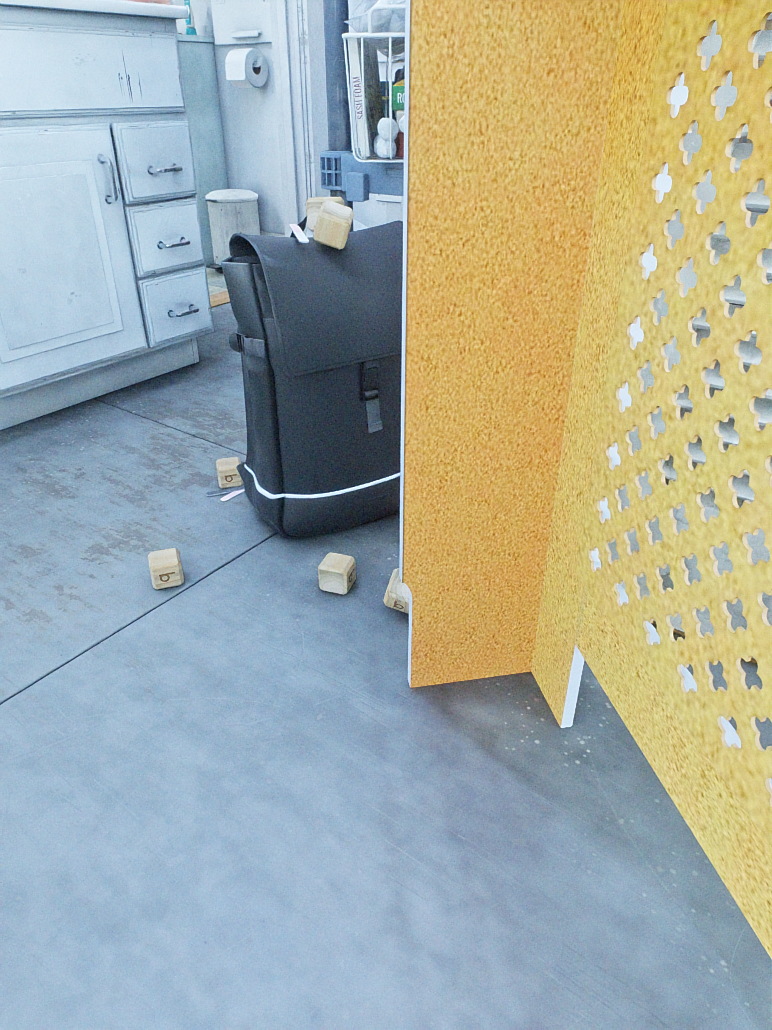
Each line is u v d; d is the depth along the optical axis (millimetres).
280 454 1082
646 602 600
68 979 594
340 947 615
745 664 914
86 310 1518
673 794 592
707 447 497
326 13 1226
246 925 631
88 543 1163
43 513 1246
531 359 690
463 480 745
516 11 544
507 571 816
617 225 594
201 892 657
